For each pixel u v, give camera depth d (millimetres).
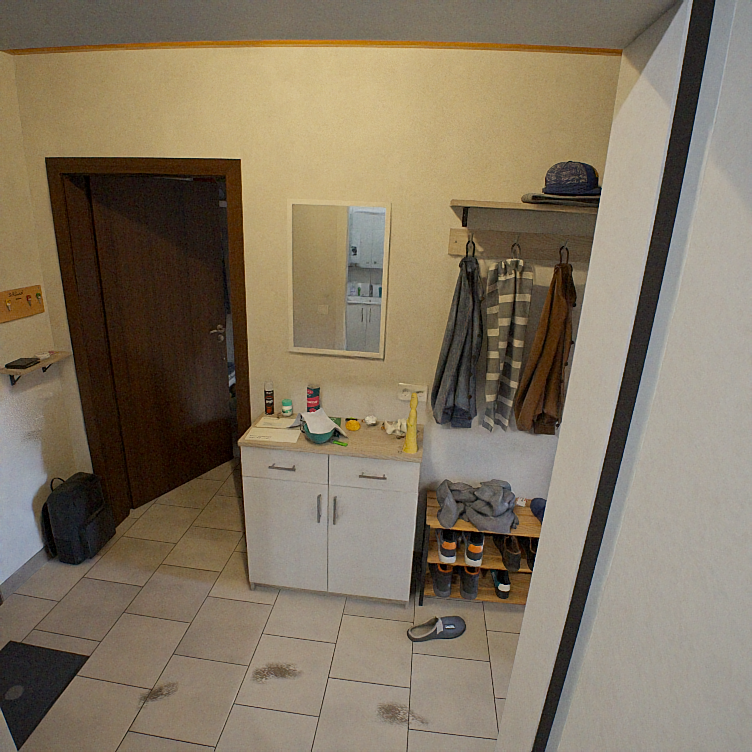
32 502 2339
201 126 2008
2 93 1964
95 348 2471
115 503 2734
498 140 1906
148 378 2835
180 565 2496
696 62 271
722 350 218
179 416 3091
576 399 430
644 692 257
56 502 2301
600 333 382
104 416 2586
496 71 1828
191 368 3099
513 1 298
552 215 1974
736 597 190
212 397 3305
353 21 345
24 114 2065
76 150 2094
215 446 3421
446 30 354
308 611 2250
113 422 2670
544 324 1978
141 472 2919
